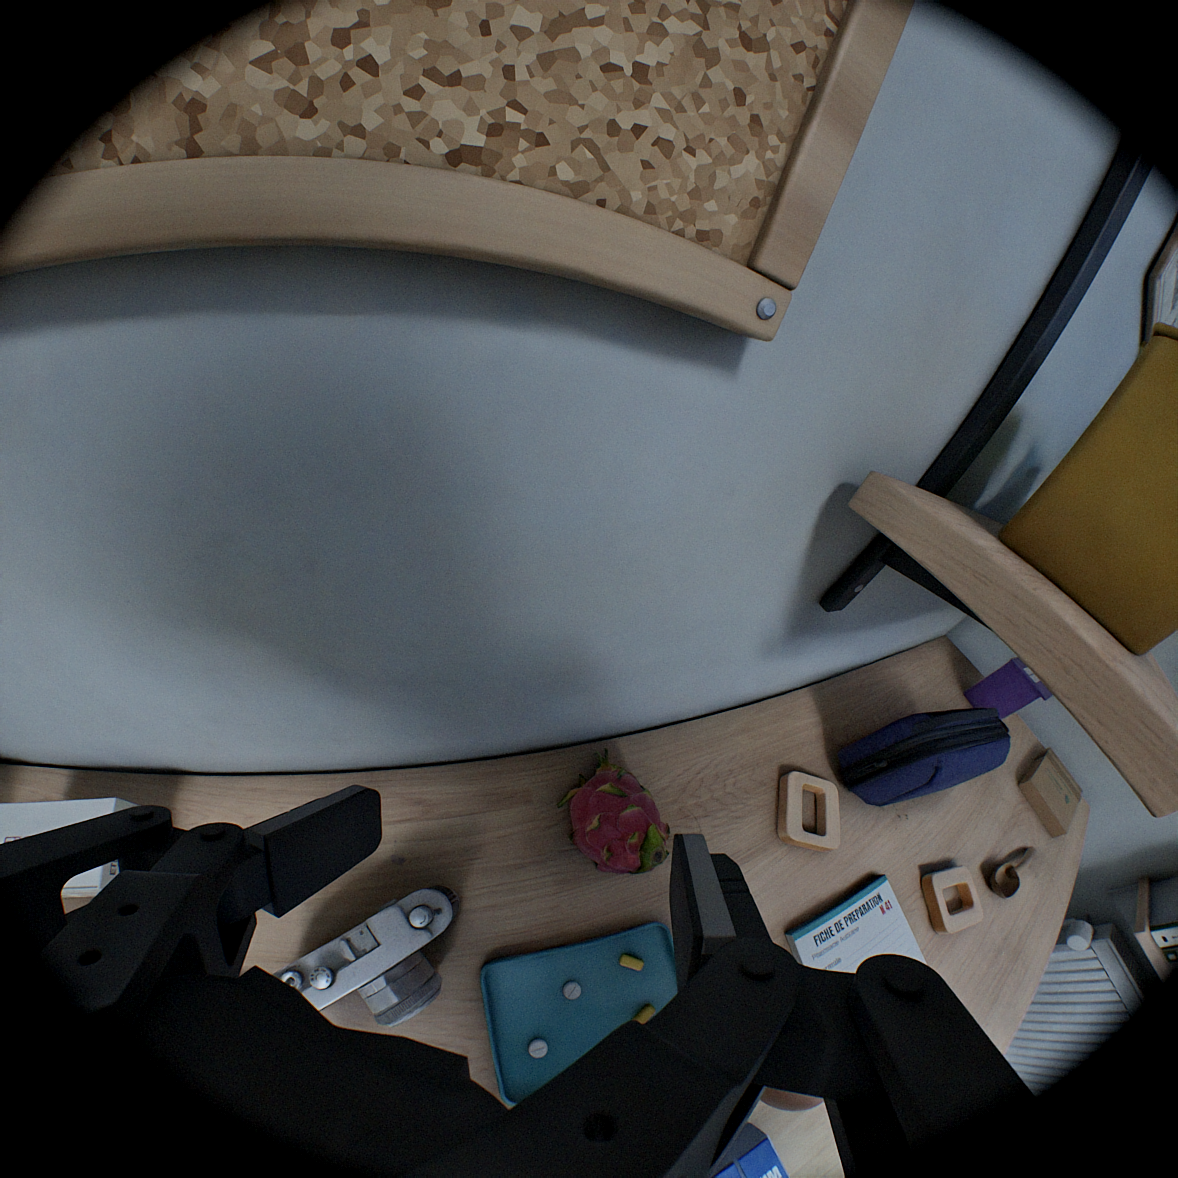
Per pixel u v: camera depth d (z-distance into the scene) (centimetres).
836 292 8.5
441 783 27.0
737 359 9.8
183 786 18.2
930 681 55.2
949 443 15.8
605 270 5.8
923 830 30.9
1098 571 8.7
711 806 30.9
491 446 9.9
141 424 5.5
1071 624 6.7
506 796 27.7
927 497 13.5
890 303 9.0
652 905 22.7
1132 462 7.0
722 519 15.3
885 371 11.2
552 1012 14.8
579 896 22.4
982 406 13.3
